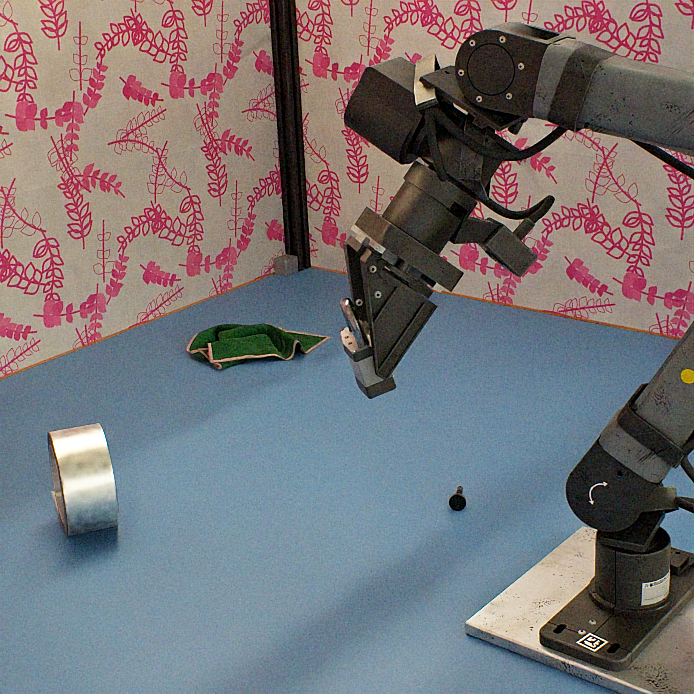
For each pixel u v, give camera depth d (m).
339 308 1.872
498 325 1.771
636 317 1.718
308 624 1.083
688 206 1.621
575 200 1.723
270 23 1.934
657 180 1.638
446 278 0.973
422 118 0.979
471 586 1.129
